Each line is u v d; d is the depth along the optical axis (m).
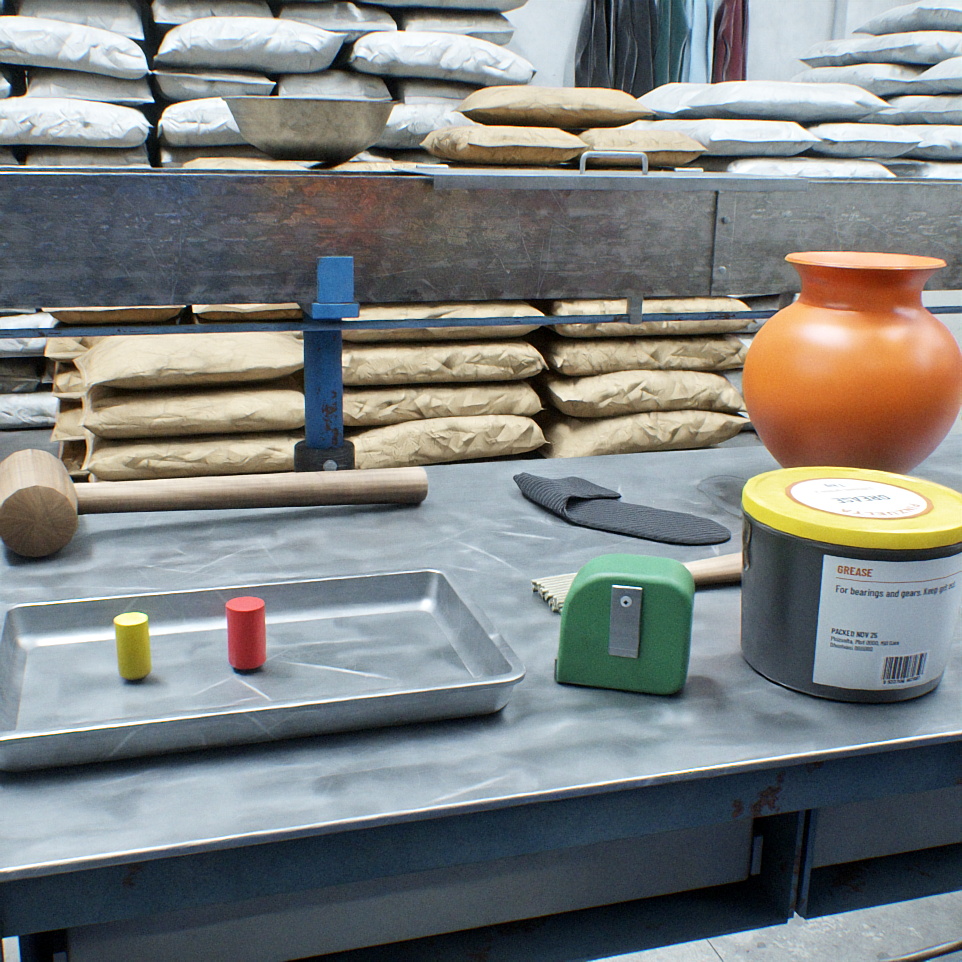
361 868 0.547
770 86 4.535
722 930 0.695
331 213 1.936
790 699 0.636
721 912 0.711
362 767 0.559
